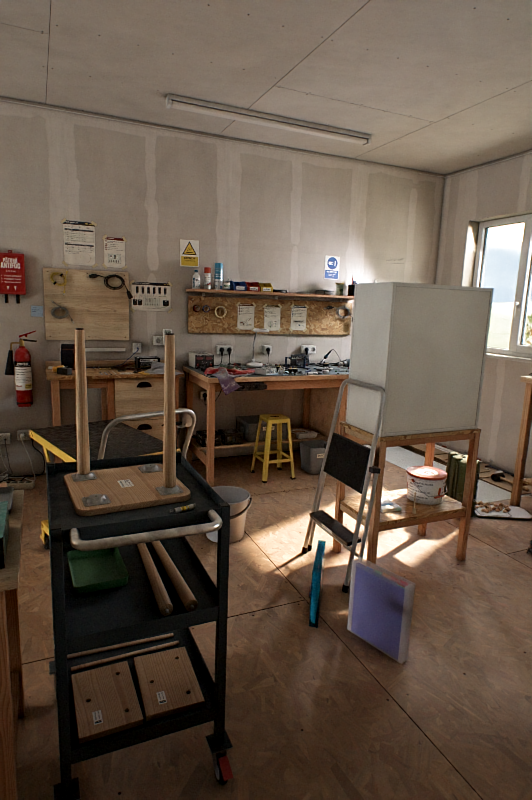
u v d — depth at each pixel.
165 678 1.483
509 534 3.039
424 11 2.151
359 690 1.755
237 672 1.819
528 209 3.948
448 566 2.631
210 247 3.962
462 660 1.925
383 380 2.304
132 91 3.087
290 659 1.896
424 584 2.449
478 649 1.991
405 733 1.584
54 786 1.259
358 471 2.370
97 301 3.685
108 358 3.805
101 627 1.257
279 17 2.235
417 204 4.660
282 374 3.696
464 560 2.700
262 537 2.881
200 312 4.004
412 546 2.839
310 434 4.197
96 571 1.510
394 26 2.273
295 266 4.282
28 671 1.787
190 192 3.824
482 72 2.678
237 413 4.315
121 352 3.835
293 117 3.416
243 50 2.538
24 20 2.335
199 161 3.809
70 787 1.238
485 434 4.422
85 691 1.423
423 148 3.969
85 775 1.406
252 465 3.960
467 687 1.787
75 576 1.478
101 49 2.581
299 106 3.224
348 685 1.776
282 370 3.693
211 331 4.068
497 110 3.172
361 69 2.694
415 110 3.220
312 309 4.399
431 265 4.851
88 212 3.568
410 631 2.087
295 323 4.355
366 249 4.530
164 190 3.746
